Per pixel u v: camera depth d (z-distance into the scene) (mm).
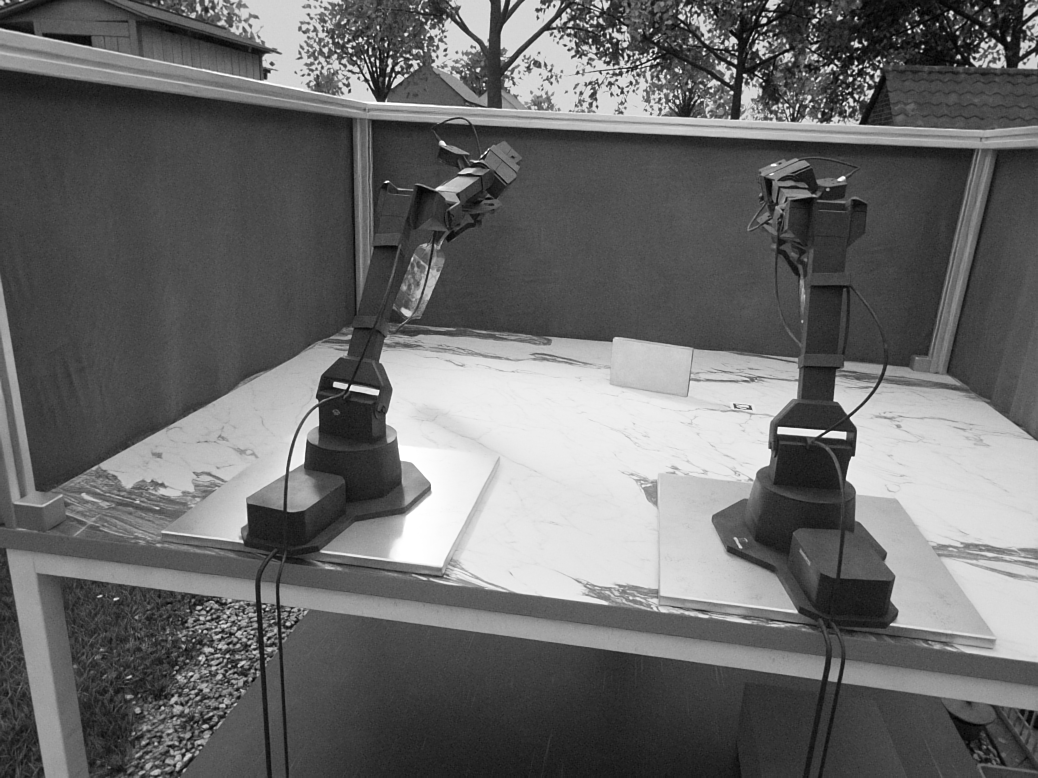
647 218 2004
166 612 2317
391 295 1066
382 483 1044
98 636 2187
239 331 1562
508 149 1352
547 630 905
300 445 1237
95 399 1156
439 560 916
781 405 1630
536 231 2053
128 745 1830
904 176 1880
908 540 1031
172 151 1287
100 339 1158
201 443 1263
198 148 1350
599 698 1725
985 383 1760
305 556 928
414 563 908
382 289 1060
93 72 1023
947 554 1031
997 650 829
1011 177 1728
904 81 12846
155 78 1149
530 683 1761
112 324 1185
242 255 1548
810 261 973
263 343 1655
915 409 1653
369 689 1714
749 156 1920
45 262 1038
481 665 1813
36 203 1015
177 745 1836
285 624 2303
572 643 905
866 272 1963
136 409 1264
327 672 1761
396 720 1626
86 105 1085
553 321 2119
